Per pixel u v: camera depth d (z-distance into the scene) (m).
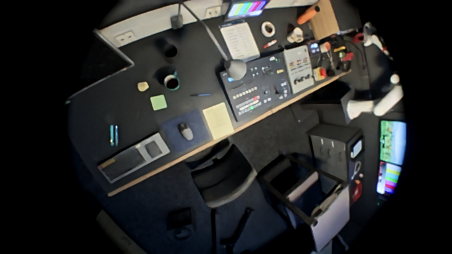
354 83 1.484
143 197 1.451
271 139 1.967
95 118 0.642
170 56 0.743
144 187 1.445
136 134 0.737
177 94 0.792
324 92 1.960
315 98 2.158
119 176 0.713
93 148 0.654
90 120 0.632
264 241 2.260
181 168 1.575
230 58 0.873
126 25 0.491
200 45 0.797
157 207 1.523
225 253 1.989
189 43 0.772
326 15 0.906
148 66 0.712
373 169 1.647
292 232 2.518
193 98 0.828
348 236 2.126
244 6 0.608
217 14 0.706
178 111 0.807
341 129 1.840
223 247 1.777
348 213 1.216
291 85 1.036
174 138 0.816
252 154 1.888
